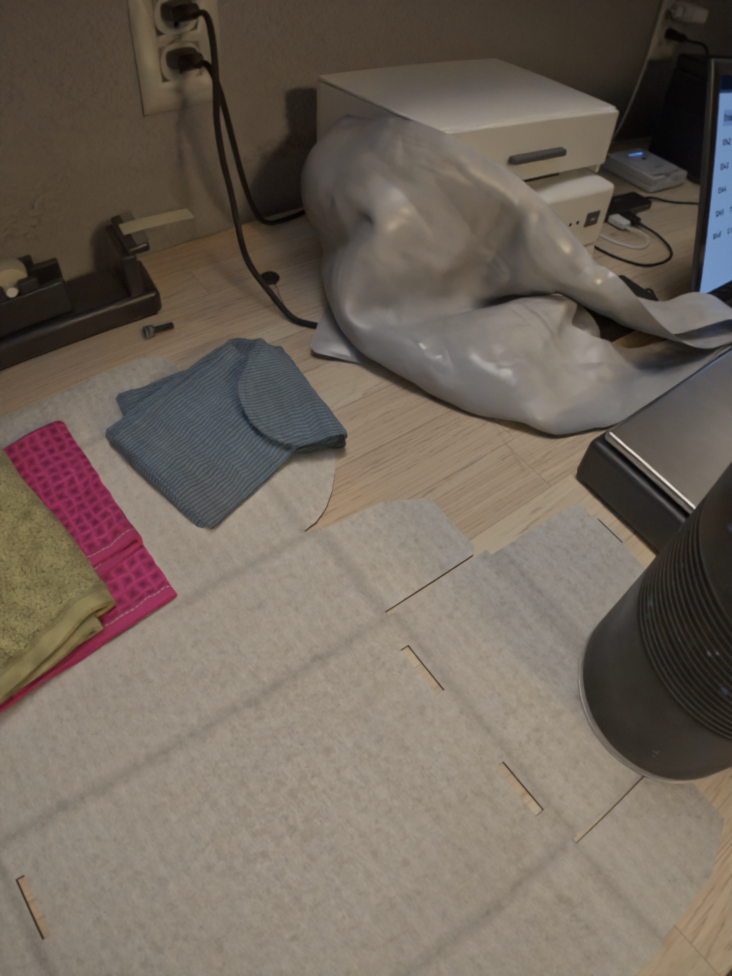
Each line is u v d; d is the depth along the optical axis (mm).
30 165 388
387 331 393
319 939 202
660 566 219
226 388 362
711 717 191
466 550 325
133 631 281
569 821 237
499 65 478
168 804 231
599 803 242
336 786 243
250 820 230
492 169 352
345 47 473
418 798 242
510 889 218
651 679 213
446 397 389
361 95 388
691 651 188
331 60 475
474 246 401
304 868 220
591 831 234
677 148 701
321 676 275
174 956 192
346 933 204
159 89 404
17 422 360
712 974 194
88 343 417
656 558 234
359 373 412
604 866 225
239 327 437
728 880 221
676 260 559
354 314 400
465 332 391
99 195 441
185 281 472
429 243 389
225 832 226
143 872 211
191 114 440
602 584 316
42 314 390
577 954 201
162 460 329
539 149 409
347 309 399
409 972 196
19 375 392
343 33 461
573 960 199
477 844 230
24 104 353
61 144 392
